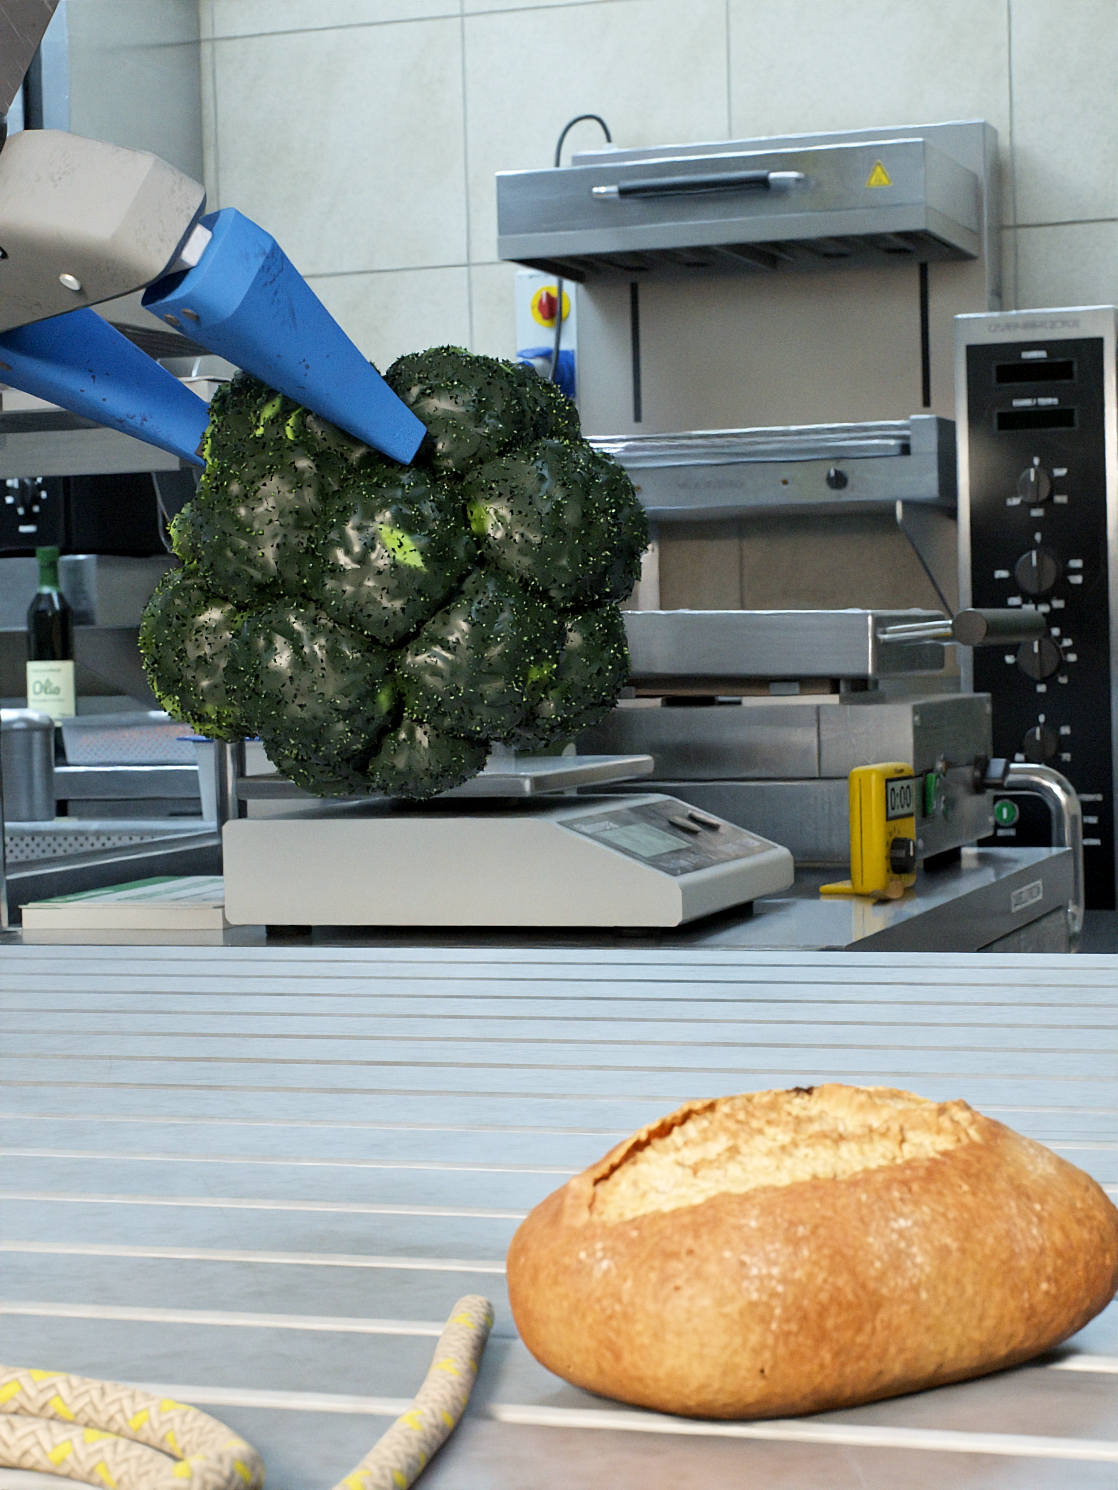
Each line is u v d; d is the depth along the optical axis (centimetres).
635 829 184.7
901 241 412.7
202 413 88.8
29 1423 51.2
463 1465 50.9
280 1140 85.0
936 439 390.3
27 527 441.6
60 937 187.1
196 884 204.2
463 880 178.9
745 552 448.7
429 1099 91.8
